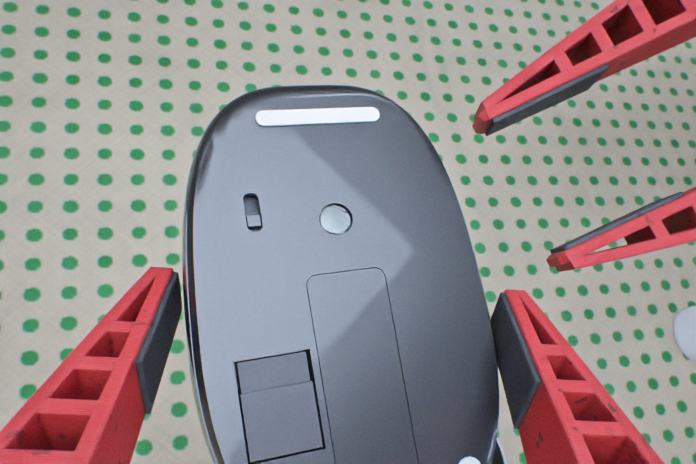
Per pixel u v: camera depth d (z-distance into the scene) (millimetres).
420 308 110
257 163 105
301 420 100
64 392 85
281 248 104
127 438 89
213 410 96
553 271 519
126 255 424
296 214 106
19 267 402
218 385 97
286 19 534
